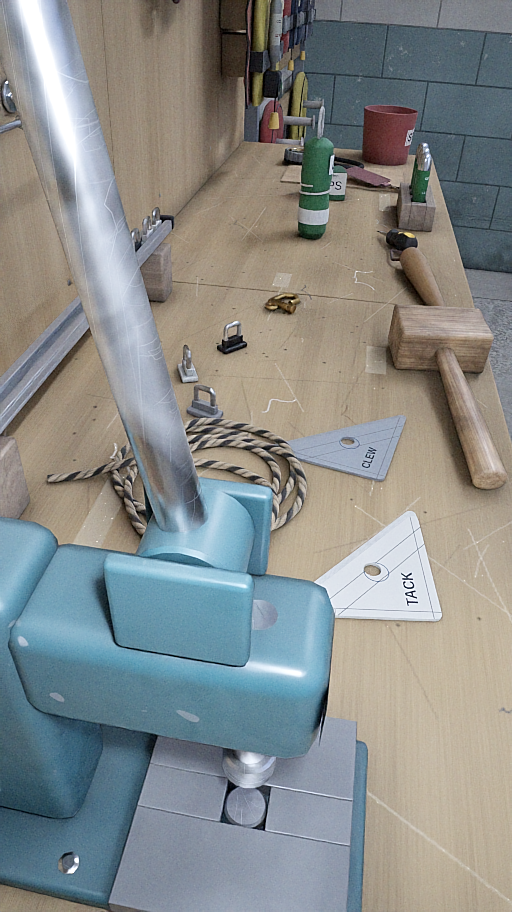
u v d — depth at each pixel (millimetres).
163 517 209
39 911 328
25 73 133
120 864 322
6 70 135
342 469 634
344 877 321
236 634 212
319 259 1101
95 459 639
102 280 161
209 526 215
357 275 1049
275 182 1501
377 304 959
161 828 338
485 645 475
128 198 986
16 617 241
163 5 1011
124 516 575
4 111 609
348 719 425
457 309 812
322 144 1079
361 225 1262
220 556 209
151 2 955
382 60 2932
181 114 1202
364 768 383
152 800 349
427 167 1196
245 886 316
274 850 331
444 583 523
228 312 919
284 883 318
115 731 396
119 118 902
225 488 235
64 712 263
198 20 1222
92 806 359
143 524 567
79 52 138
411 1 2767
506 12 2727
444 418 718
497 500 609
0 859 333
